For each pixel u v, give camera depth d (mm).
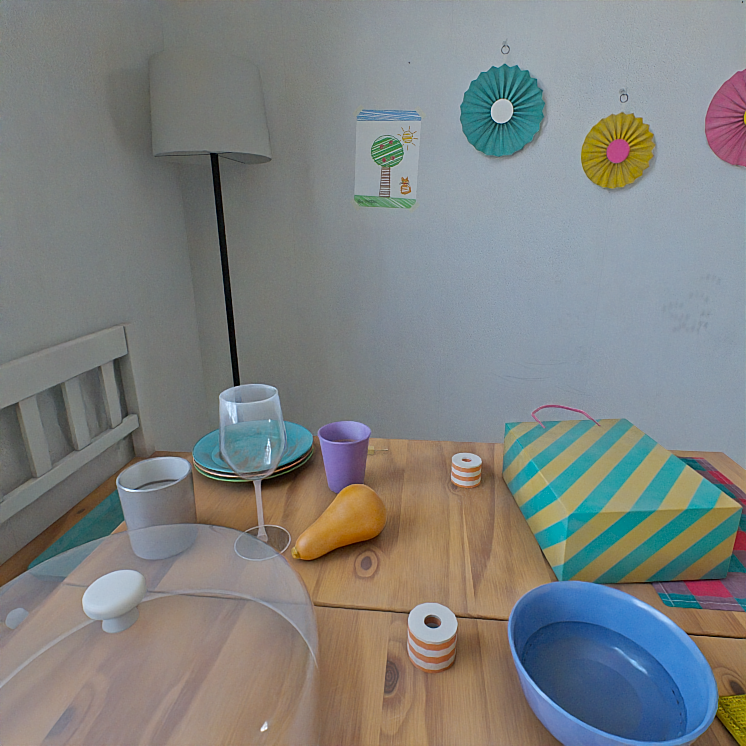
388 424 1856
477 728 365
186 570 535
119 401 1363
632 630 407
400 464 767
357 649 434
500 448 818
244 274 1738
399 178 1581
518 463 641
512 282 1643
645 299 1612
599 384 1717
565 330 1673
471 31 1435
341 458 655
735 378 1658
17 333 1014
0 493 933
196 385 1824
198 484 712
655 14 1372
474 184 1563
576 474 552
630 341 1659
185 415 1745
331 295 1727
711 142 1437
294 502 665
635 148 1455
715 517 484
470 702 385
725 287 1573
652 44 1394
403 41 1462
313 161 1596
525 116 1466
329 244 1672
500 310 1677
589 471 557
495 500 665
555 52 1427
